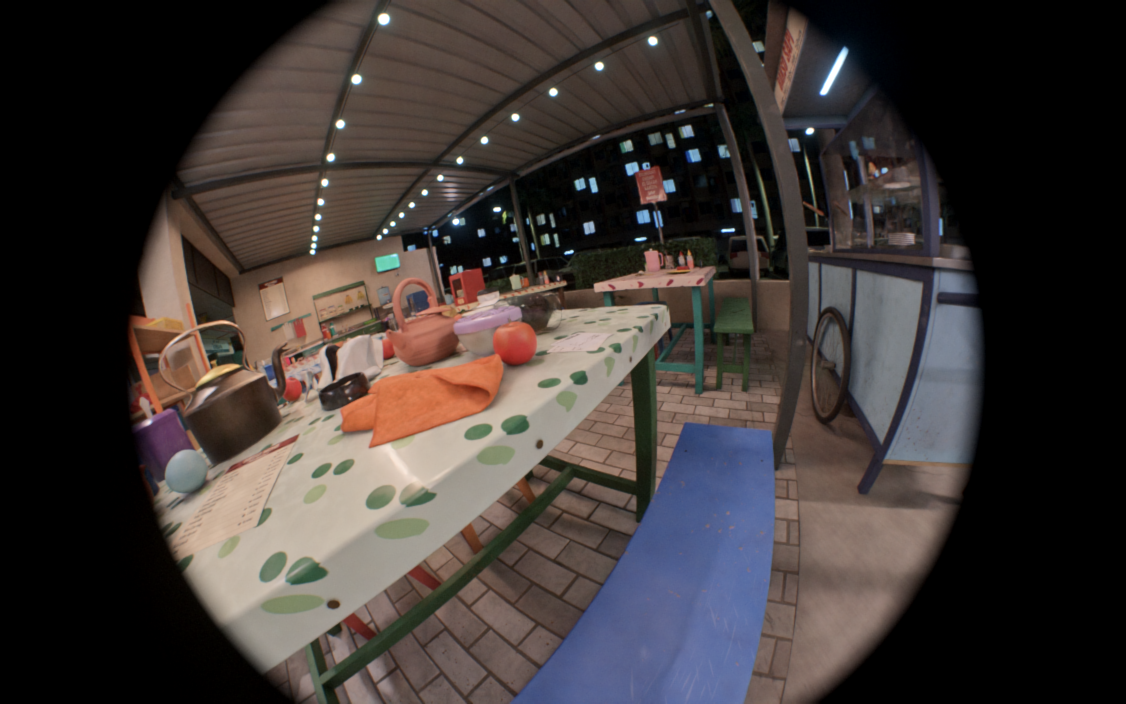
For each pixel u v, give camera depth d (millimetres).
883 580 208
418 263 5257
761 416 1138
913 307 271
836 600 260
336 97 821
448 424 233
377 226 3882
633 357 409
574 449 1313
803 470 720
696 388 1523
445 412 254
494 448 199
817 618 253
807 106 703
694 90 1462
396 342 411
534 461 236
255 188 1108
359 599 97
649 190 2757
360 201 2626
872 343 496
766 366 1607
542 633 477
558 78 1402
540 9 647
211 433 173
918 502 286
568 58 1135
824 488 595
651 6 591
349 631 404
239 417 219
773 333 2182
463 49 870
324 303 3693
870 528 357
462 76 1160
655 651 177
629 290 3188
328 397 324
